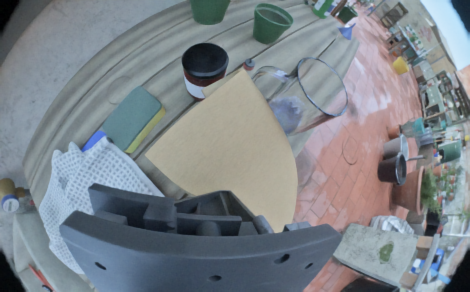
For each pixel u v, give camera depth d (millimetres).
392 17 2760
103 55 235
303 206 869
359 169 1025
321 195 909
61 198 156
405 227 748
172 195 216
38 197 134
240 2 343
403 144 1011
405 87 1873
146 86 241
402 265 275
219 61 186
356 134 1090
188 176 134
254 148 157
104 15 180
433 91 1654
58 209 149
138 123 196
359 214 945
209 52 187
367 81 1341
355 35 1627
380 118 1252
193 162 137
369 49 1646
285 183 180
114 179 194
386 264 383
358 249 661
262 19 238
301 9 403
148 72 248
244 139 152
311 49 345
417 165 1398
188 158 135
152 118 208
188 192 127
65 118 195
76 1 91
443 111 1194
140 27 266
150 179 214
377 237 595
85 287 159
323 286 757
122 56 244
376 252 516
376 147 1134
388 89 1494
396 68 1842
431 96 1729
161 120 235
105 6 163
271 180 169
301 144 273
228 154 149
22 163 125
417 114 1845
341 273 806
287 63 311
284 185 179
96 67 227
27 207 157
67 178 158
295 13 383
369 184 1025
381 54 1803
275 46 317
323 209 891
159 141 123
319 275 778
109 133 184
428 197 593
